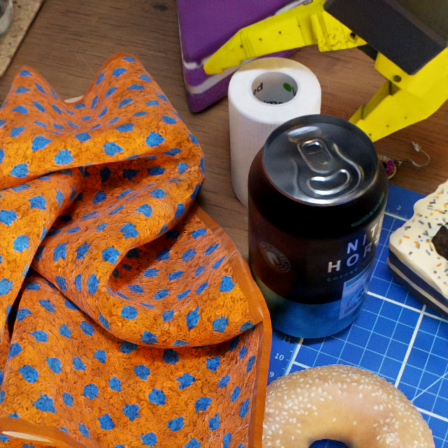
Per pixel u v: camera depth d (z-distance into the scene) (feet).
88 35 1.719
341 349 1.333
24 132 1.326
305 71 1.300
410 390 1.294
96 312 1.255
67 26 1.738
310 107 1.263
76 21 1.744
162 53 1.678
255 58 1.572
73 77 1.661
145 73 1.518
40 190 1.312
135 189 1.430
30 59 1.696
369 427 1.185
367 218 1.082
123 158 1.359
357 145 1.102
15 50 1.699
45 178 1.342
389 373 1.309
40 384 1.195
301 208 1.063
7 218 1.264
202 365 1.327
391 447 1.160
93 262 1.250
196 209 1.452
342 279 1.177
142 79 1.490
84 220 1.376
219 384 1.298
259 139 1.295
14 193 1.292
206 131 1.570
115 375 1.305
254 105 1.270
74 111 1.532
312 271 1.148
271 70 1.303
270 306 1.281
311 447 1.260
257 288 1.267
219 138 1.561
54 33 1.730
